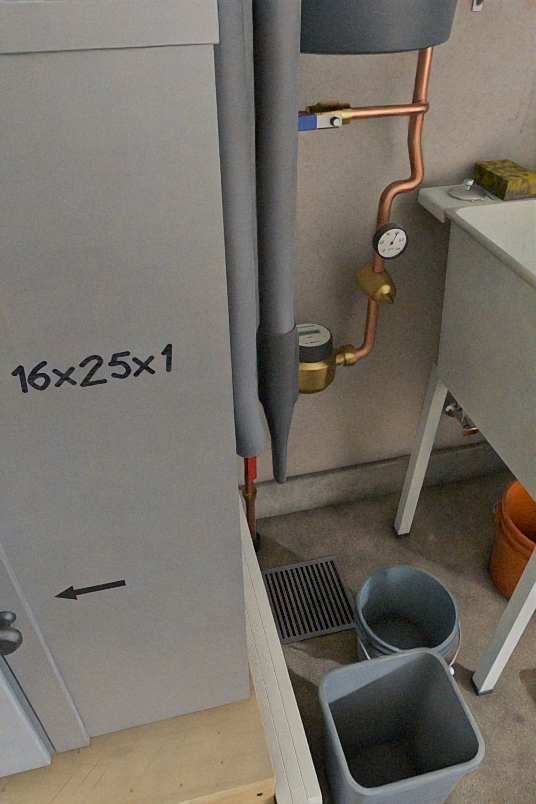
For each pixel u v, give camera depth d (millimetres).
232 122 411
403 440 1598
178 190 367
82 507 511
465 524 1603
